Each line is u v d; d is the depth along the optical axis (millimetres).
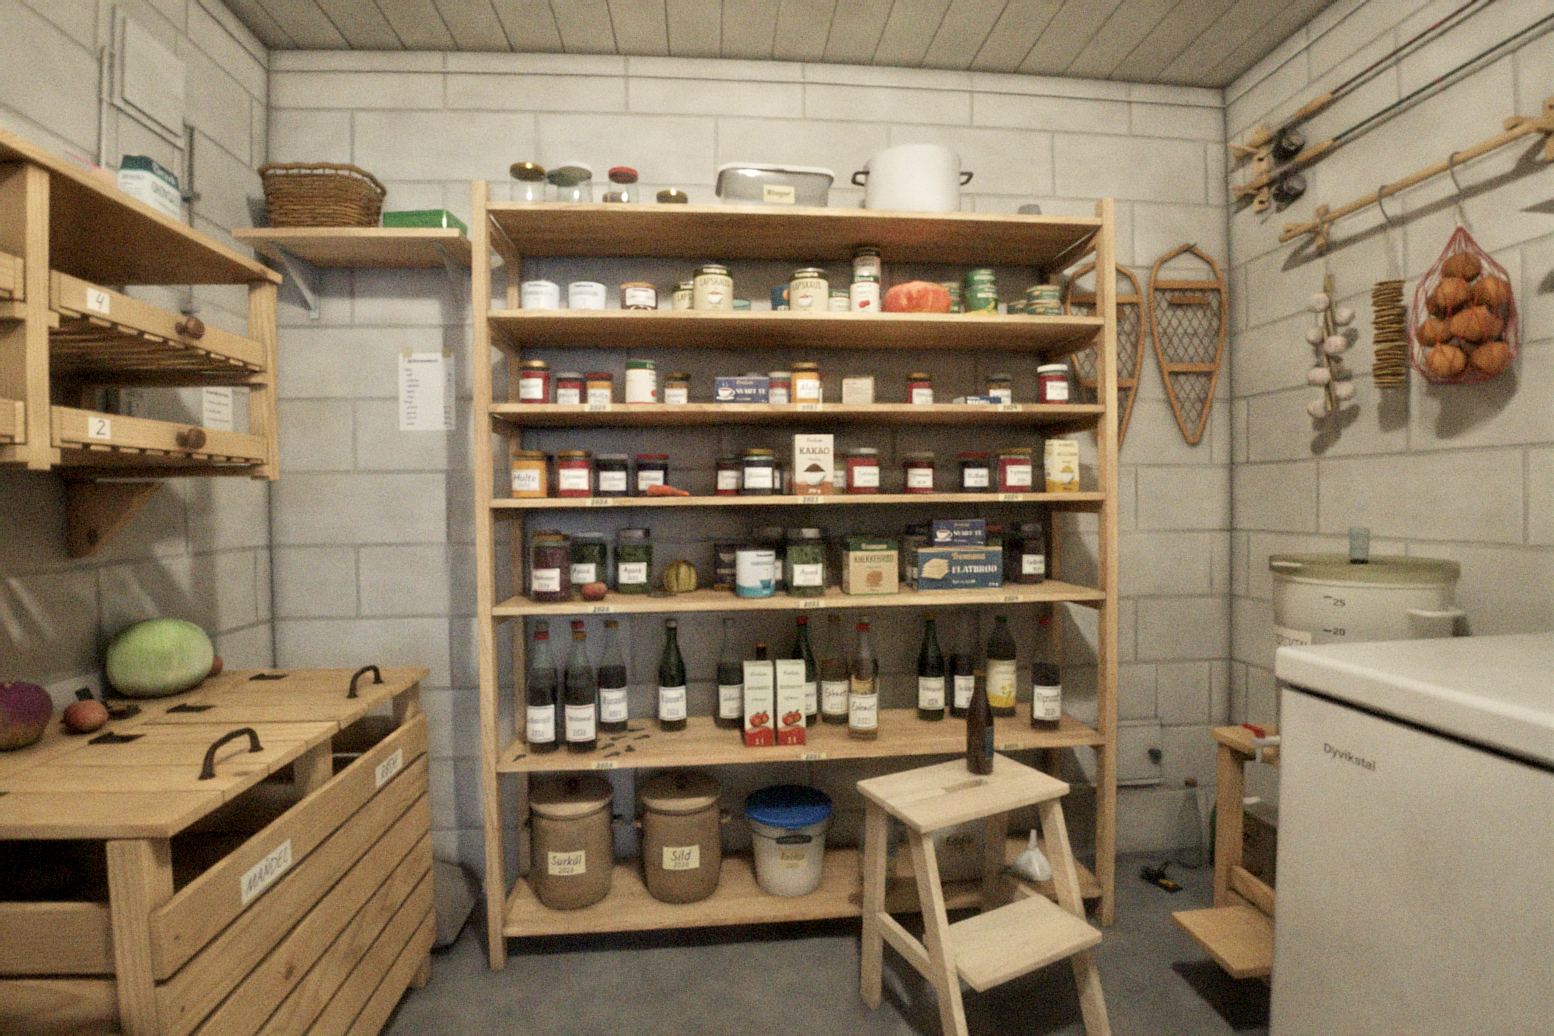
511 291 1897
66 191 885
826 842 2049
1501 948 789
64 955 798
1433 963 871
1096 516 2106
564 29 1839
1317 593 1377
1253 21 1803
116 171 1371
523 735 1847
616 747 1753
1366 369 1676
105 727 1148
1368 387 1672
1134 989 1545
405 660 1932
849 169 2019
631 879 1873
